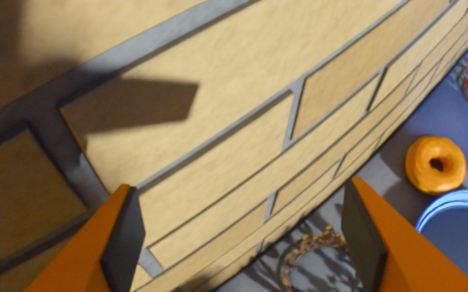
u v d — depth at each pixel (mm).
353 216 92
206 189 199
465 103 655
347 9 193
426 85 573
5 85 82
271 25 152
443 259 64
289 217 436
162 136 142
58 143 109
